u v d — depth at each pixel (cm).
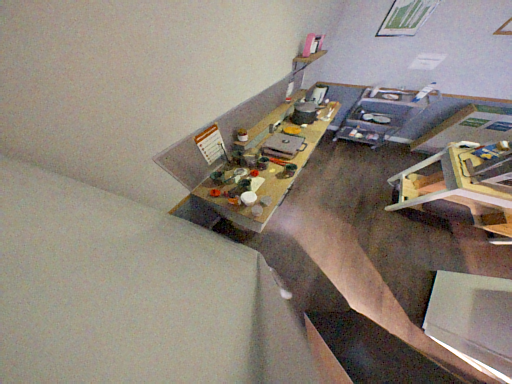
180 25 44.4
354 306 117.6
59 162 38.0
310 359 8.8
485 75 155.0
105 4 31.5
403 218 163.5
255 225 110.6
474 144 122.2
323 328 87.4
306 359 8.6
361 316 102.6
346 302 119.3
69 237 9.6
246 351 8.4
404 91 191.9
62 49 30.0
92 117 38.8
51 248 7.7
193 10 45.2
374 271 132.4
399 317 112.6
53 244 8.1
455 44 146.1
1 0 23.3
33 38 26.9
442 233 151.7
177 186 81.0
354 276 130.5
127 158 51.5
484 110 162.6
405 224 159.1
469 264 133.3
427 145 216.7
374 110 225.9
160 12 39.3
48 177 25.6
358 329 86.5
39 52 28.1
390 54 169.5
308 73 168.4
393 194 184.2
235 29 60.7
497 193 98.1
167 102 53.0
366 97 186.1
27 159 33.5
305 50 112.2
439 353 100.6
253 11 63.4
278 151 107.1
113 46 35.5
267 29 76.2
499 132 172.1
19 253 6.4
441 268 132.1
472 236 148.8
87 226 12.7
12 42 25.6
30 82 28.9
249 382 6.6
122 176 53.3
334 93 228.2
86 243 9.8
